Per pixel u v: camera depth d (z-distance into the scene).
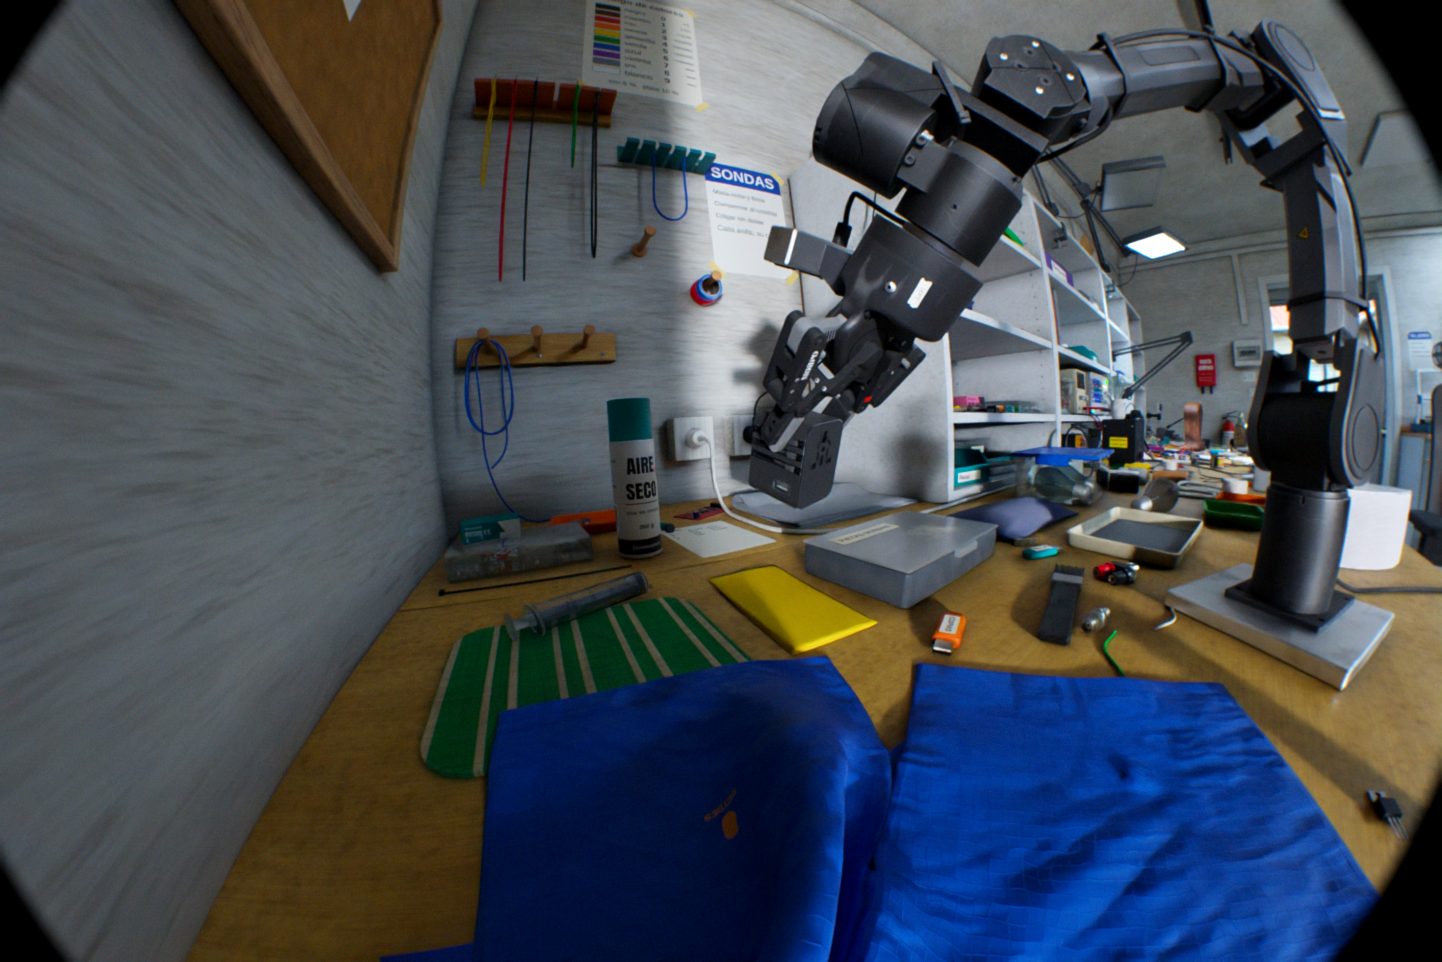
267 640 0.145
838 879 0.059
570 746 0.150
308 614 0.193
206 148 0.075
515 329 0.646
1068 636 0.178
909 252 0.166
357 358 0.307
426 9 0.244
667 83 0.691
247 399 0.149
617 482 0.437
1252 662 0.093
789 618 0.275
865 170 0.167
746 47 0.758
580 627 0.274
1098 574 0.245
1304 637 0.071
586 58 0.608
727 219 0.789
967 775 0.111
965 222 0.150
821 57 0.861
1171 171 1.092
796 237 0.216
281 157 0.136
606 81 0.636
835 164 0.178
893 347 0.231
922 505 0.610
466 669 0.211
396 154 0.304
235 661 0.115
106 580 0.052
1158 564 0.234
